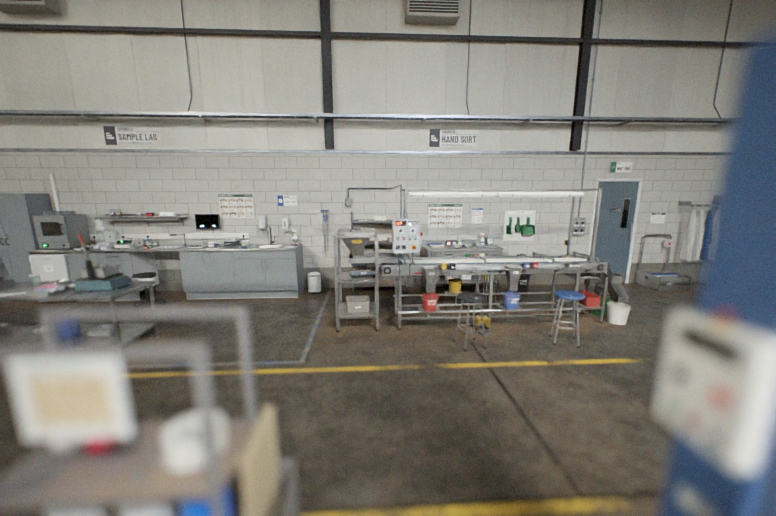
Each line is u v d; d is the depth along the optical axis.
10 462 2.305
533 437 2.534
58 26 5.492
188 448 1.323
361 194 6.386
